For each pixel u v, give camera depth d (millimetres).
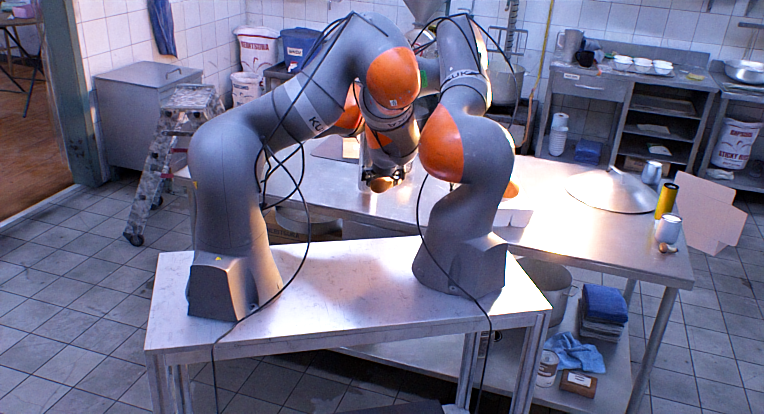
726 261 3645
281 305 1529
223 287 1408
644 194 2284
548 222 2117
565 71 4132
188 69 3979
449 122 1506
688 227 3756
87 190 3892
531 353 1657
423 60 1807
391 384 2537
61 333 2676
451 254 1598
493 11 4696
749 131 4179
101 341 2648
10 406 2296
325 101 1334
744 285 3418
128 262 3202
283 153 2501
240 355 1425
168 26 4274
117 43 3881
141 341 2666
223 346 1399
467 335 2113
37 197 3764
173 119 3084
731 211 3543
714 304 3229
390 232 2087
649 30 4438
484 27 4766
